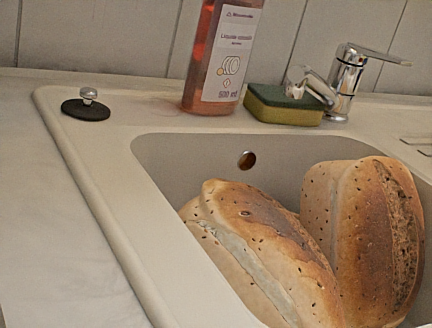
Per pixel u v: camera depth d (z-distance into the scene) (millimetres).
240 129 687
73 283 370
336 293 531
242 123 705
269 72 860
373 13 899
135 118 636
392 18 923
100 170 508
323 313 498
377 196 600
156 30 739
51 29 675
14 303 341
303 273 500
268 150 716
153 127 627
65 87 660
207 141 664
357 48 755
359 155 769
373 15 901
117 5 698
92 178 491
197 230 500
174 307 367
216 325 361
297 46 860
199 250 432
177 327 348
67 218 435
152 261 406
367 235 588
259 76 855
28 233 407
